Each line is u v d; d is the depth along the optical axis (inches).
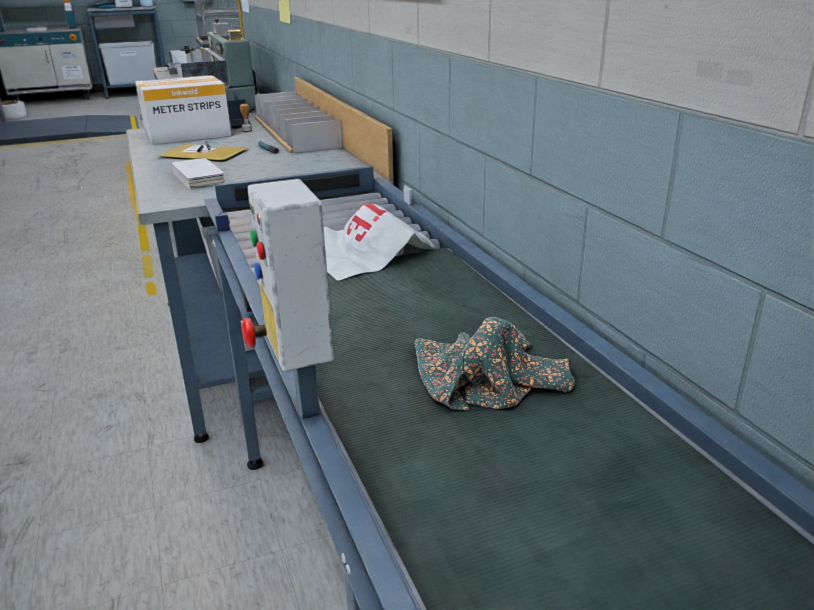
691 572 29.55
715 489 34.11
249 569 70.83
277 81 141.92
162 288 133.43
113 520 77.53
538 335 48.44
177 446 89.26
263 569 70.79
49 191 193.49
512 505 33.37
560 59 49.38
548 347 46.91
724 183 37.49
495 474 35.40
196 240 127.26
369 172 80.96
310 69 115.33
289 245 32.41
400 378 43.77
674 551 30.60
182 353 83.91
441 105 69.58
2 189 196.10
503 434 38.38
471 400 40.83
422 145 76.10
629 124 43.78
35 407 97.91
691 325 41.85
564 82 49.43
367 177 81.13
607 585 29.01
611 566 29.91
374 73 86.37
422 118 74.72
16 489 82.52
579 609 27.97
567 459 36.36
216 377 87.56
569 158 50.54
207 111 105.07
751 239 36.49
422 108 74.23
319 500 38.56
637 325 46.69
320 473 40.61
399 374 44.20
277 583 69.15
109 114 294.41
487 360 40.05
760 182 35.30
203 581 69.58
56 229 165.01
